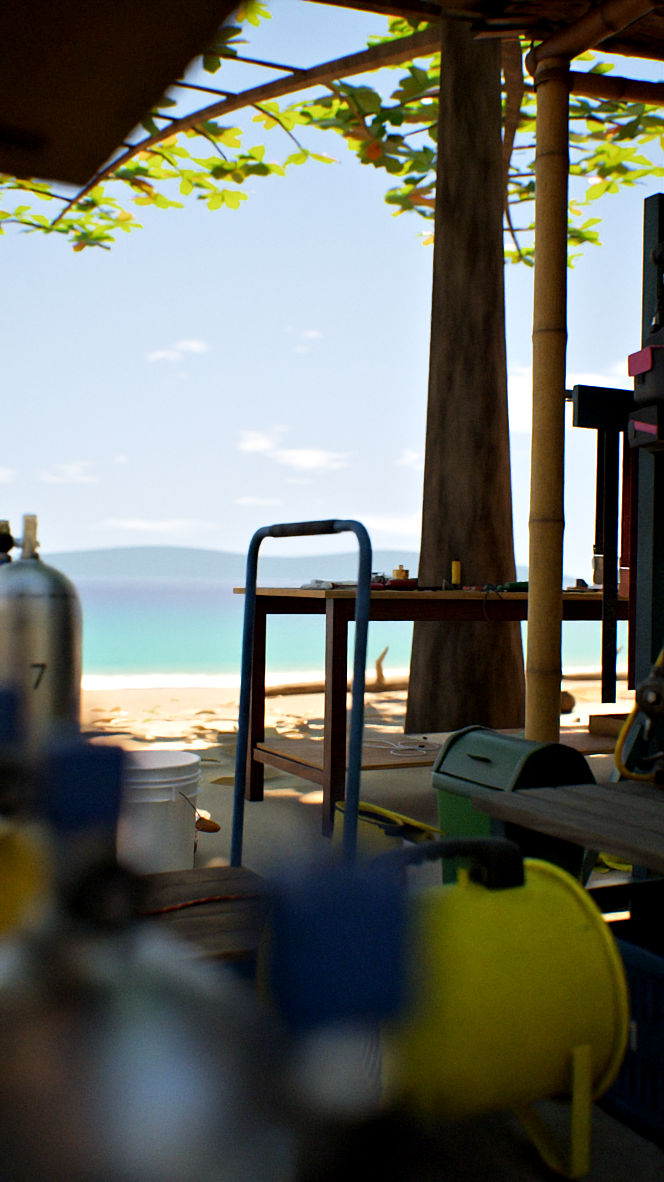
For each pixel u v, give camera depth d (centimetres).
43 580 187.4
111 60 63.2
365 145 818.2
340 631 368.4
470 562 547.3
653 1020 171.3
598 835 176.0
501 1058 148.9
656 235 298.0
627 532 315.3
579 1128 154.9
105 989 42.2
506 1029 149.1
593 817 187.9
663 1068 169.2
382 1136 20.8
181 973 44.9
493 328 552.3
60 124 72.3
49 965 43.0
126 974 43.3
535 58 287.1
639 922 212.7
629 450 315.3
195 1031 42.1
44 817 43.9
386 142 808.0
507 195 942.2
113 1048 40.0
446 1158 20.7
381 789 456.3
